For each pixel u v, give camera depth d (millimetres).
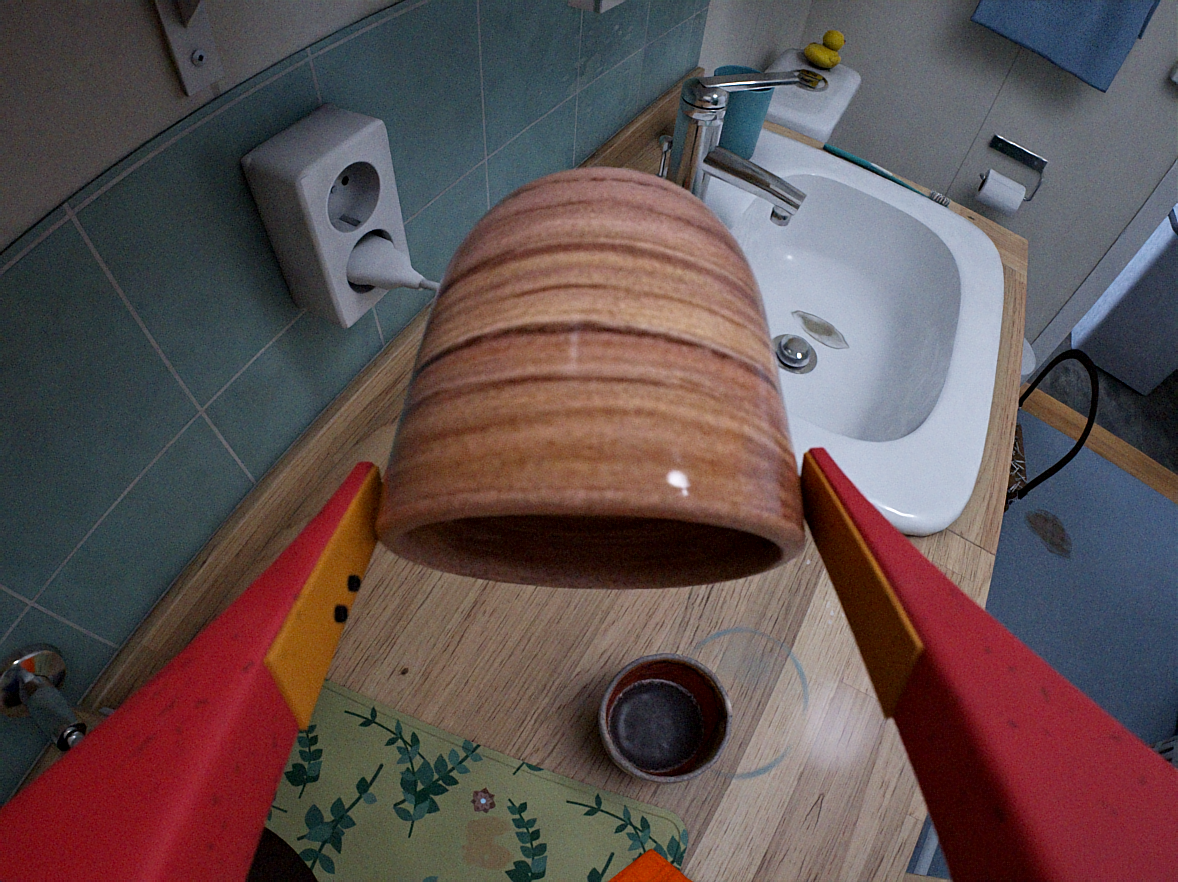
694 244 113
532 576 163
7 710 260
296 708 85
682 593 434
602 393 94
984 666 69
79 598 298
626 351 98
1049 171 1185
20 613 261
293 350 386
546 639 413
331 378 438
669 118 755
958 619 77
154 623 355
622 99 633
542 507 90
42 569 267
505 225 117
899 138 1356
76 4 164
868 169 738
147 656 356
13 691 260
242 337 339
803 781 366
